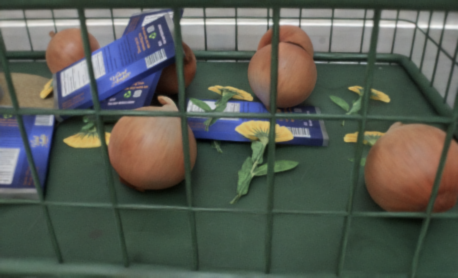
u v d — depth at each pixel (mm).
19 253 340
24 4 212
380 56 680
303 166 442
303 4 204
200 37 907
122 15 905
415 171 323
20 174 410
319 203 390
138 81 512
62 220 374
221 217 376
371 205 386
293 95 492
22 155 436
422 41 877
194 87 619
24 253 340
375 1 199
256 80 498
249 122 473
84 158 461
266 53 492
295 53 487
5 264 308
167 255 338
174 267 304
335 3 202
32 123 491
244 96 546
